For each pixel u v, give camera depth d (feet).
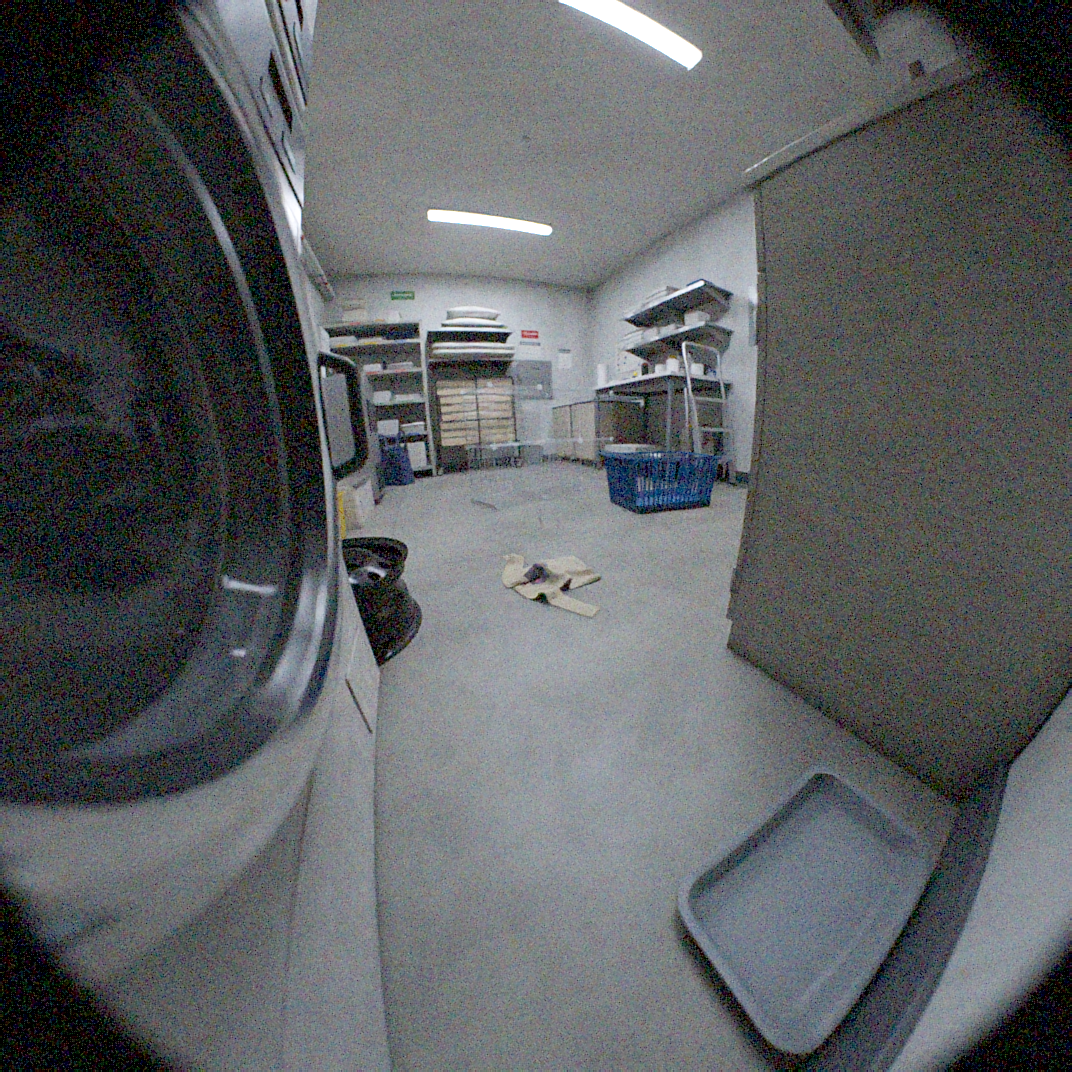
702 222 7.243
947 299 0.676
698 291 7.377
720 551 3.847
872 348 0.993
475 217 7.267
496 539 4.606
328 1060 0.221
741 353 7.624
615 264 10.824
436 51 2.497
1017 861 0.304
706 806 1.117
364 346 9.636
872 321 0.956
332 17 1.580
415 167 5.117
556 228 8.354
